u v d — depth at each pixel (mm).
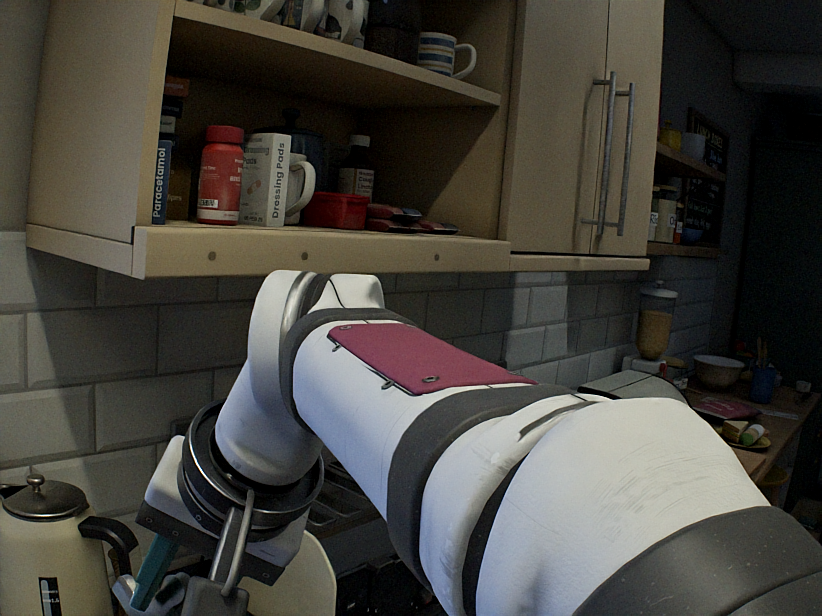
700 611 76
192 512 319
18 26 772
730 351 3447
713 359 2954
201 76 973
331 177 1127
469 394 144
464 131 1094
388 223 925
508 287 1740
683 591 79
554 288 1921
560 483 100
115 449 987
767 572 79
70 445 924
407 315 1454
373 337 211
